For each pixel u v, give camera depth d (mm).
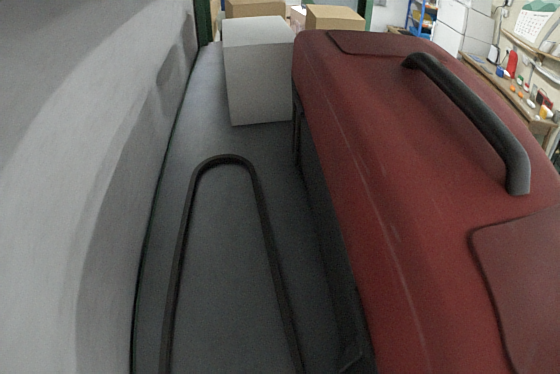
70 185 163
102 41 198
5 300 79
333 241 205
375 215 130
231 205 316
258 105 404
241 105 398
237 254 274
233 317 230
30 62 99
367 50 249
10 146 91
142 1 278
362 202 142
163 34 381
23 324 84
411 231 113
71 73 156
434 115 176
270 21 420
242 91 383
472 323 82
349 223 162
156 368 193
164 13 376
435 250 106
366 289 138
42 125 126
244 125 422
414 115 174
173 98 447
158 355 201
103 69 208
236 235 289
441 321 86
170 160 367
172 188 332
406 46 269
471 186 131
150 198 324
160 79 377
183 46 516
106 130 221
